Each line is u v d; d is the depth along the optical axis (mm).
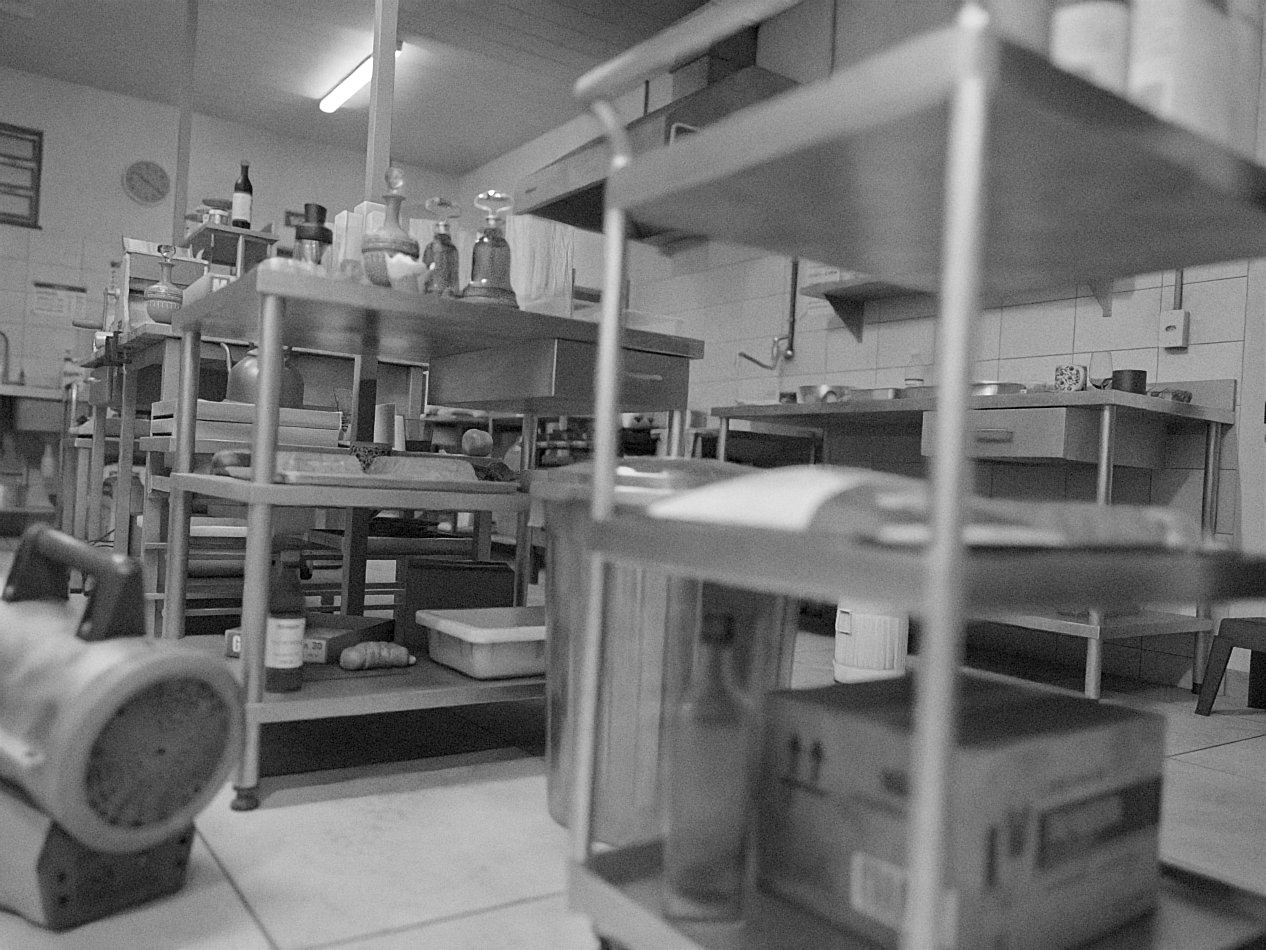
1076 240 1005
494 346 2036
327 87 6154
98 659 1152
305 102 6432
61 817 1085
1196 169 805
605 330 990
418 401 3027
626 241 994
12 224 6126
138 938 1137
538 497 1587
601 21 5054
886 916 884
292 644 1656
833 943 894
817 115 753
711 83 4811
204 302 1843
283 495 1578
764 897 986
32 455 6236
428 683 1794
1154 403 2776
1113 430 2698
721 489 904
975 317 649
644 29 5116
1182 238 975
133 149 6514
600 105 964
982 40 646
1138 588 774
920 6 4152
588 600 991
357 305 1626
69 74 6183
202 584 2691
